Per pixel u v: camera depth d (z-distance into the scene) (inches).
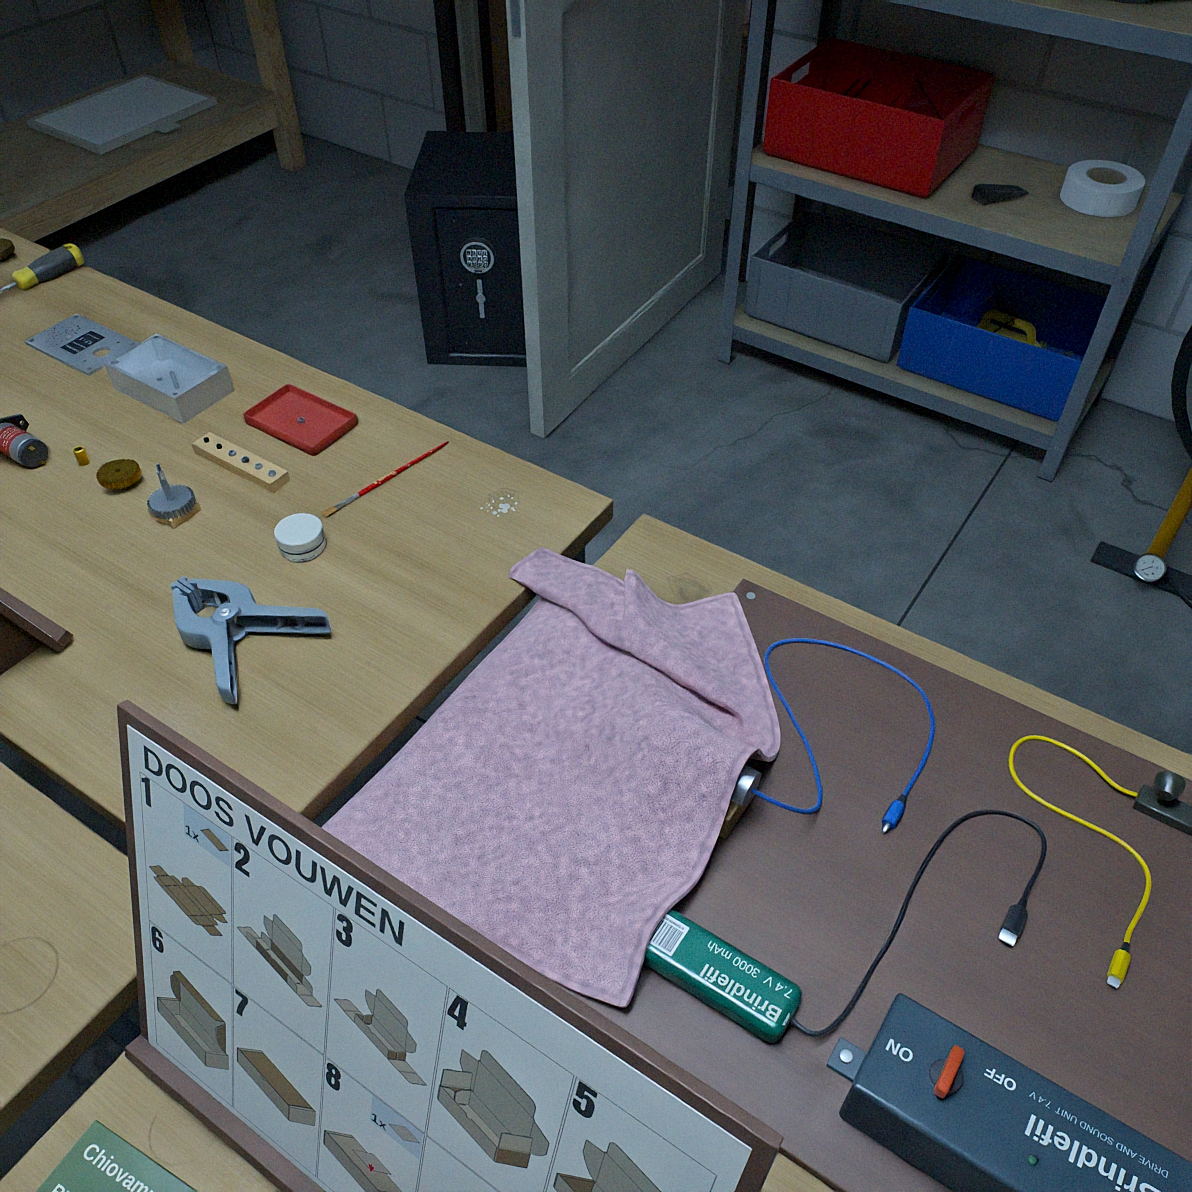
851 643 41.91
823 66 99.13
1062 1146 27.08
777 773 37.70
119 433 51.59
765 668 41.01
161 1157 29.49
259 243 127.67
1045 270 102.28
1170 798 35.60
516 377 109.07
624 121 92.37
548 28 77.62
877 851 35.58
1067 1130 27.34
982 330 94.71
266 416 52.32
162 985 29.09
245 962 26.08
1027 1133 27.29
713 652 41.32
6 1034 31.79
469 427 103.32
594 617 41.59
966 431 103.23
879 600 87.67
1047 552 91.67
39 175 117.34
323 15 133.55
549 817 36.21
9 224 112.74
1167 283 96.86
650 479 98.10
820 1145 29.33
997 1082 28.14
